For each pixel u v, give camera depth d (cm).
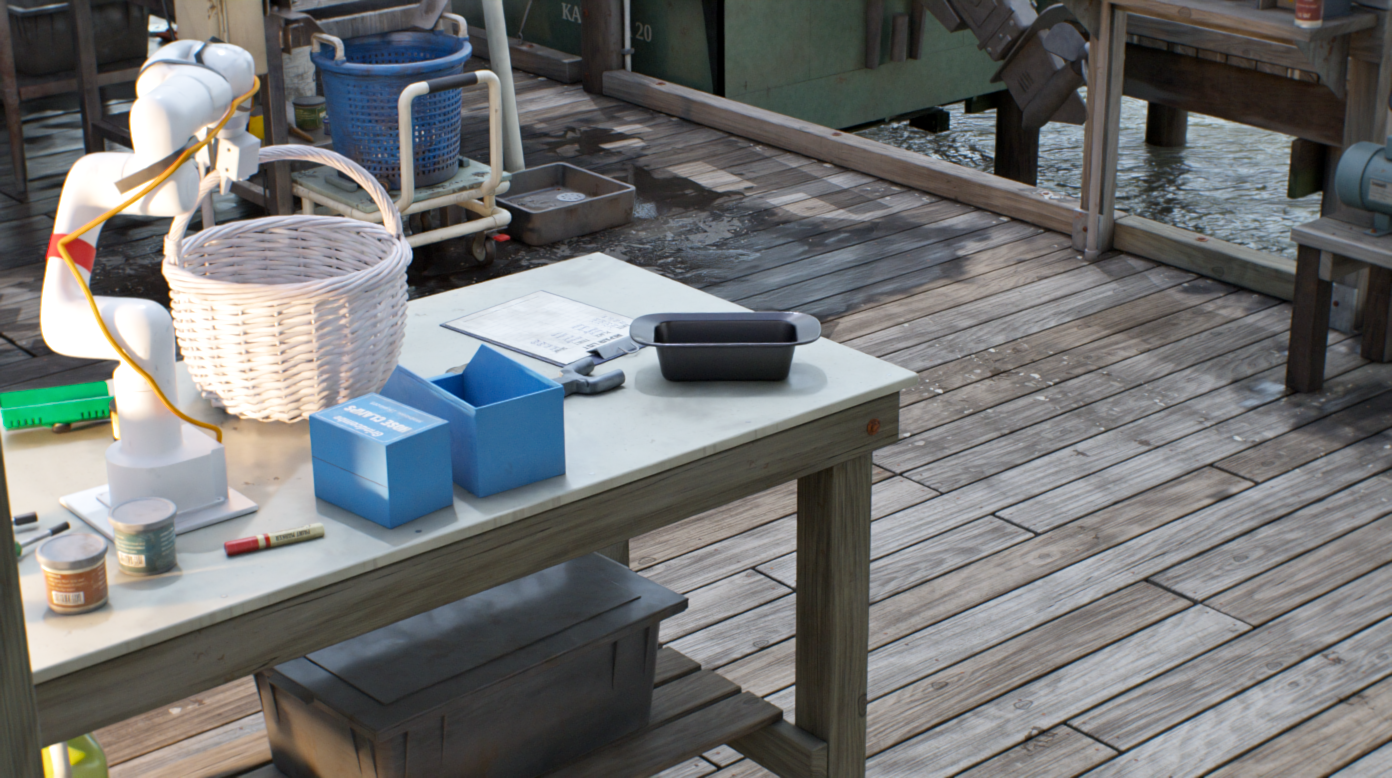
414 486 303.7
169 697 281.6
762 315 358.4
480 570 308.4
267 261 355.6
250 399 332.7
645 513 325.4
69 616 280.2
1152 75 950.5
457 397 337.4
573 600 364.5
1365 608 468.3
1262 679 441.6
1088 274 664.5
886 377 352.5
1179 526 505.3
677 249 687.9
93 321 297.2
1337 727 424.0
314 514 307.3
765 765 380.9
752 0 849.5
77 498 310.3
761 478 338.8
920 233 701.3
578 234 700.1
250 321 326.7
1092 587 477.9
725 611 468.9
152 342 297.2
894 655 451.0
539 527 313.1
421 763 339.5
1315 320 570.0
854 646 369.7
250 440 331.0
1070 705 432.3
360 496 305.1
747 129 800.8
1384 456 540.4
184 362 360.4
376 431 302.6
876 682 441.0
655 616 361.4
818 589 364.7
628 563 418.7
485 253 670.7
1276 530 503.1
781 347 347.4
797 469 343.3
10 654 156.0
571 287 392.5
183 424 336.8
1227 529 503.7
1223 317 629.9
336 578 292.2
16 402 334.1
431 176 651.6
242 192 677.3
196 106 304.2
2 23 727.8
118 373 299.9
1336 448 545.3
